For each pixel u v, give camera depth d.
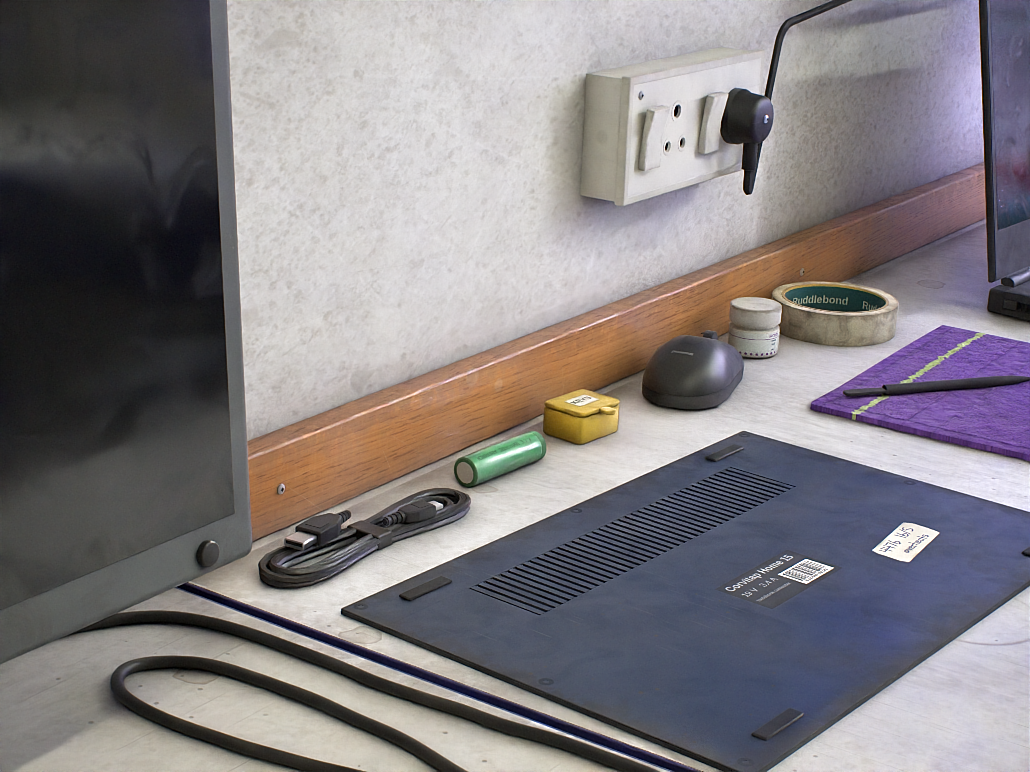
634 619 0.923
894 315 1.400
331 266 1.036
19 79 0.650
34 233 0.667
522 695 0.851
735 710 0.838
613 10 1.215
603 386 1.268
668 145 1.244
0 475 0.673
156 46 0.700
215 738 0.794
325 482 1.040
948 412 1.234
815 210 1.527
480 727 0.821
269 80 0.963
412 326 1.109
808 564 0.994
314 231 1.018
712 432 1.194
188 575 0.762
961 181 1.723
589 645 0.894
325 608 0.929
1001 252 1.474
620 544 1.011
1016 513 1.073
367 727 0.810
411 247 1.092
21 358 0.672
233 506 0.776
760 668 0.877
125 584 0.734
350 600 0.939
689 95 1.250
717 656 0.888
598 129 1.210
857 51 1.529
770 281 1.441
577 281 1.250
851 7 1.503
